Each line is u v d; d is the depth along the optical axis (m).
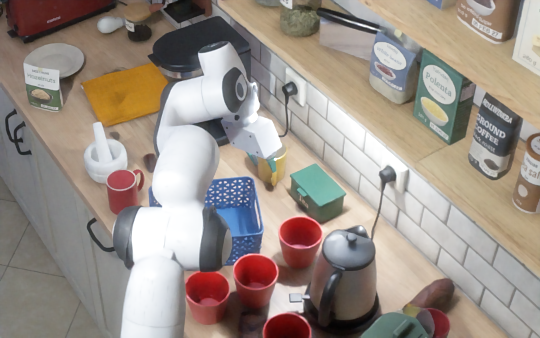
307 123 2.407
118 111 2.627
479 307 1.964
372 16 1.961
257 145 1.933
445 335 1.810
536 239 1.451
